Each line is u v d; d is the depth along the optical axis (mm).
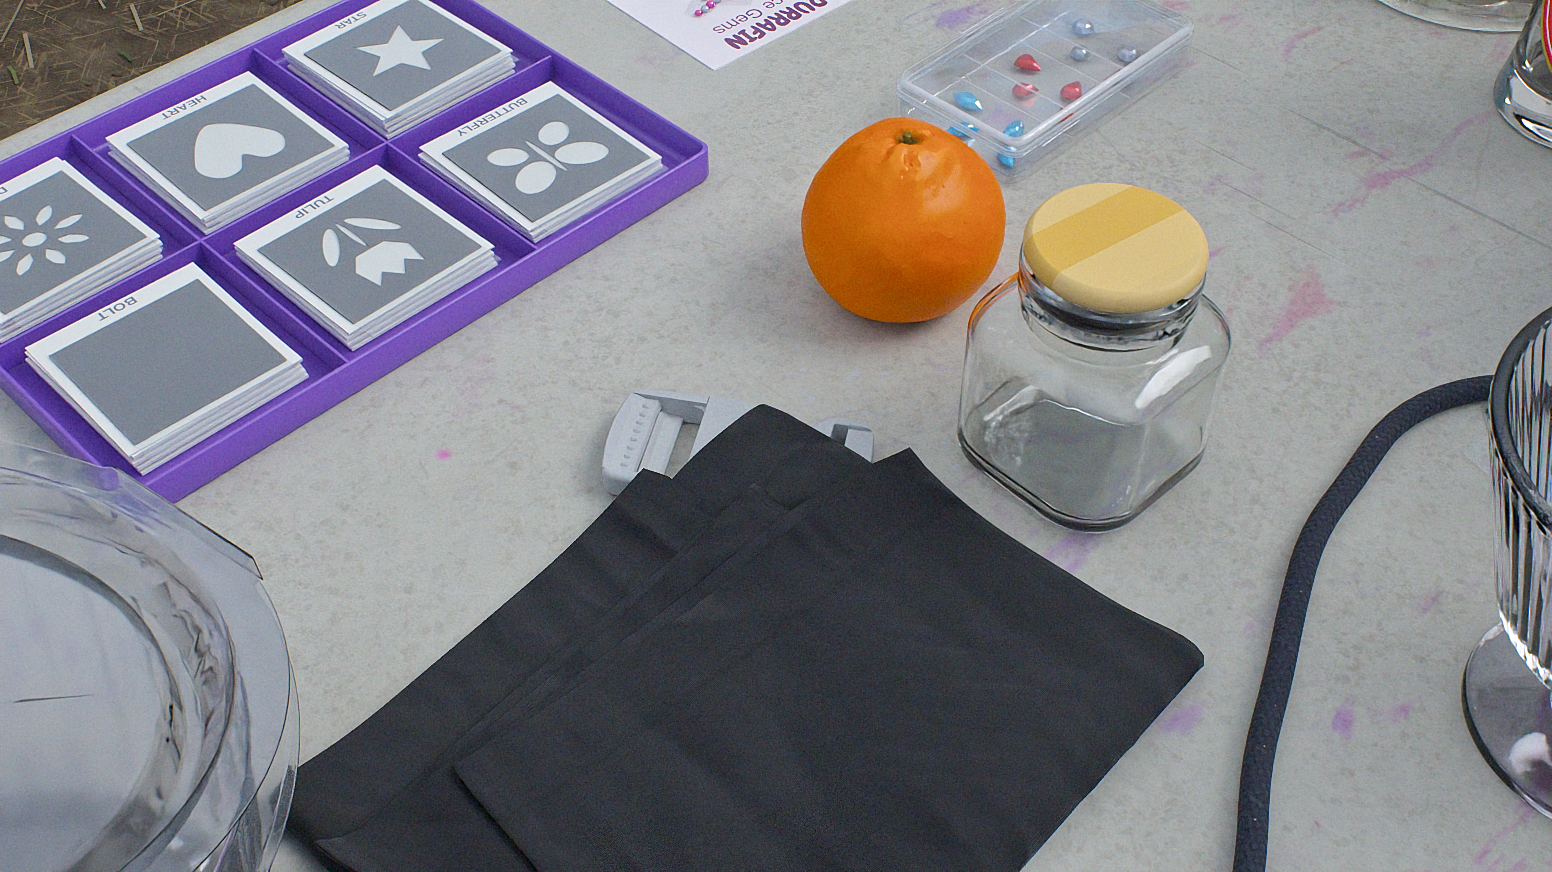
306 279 496
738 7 612
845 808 377
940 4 614
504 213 525
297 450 463
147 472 455
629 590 425
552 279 512
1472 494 453
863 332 496
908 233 465
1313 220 531
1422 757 397
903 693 399
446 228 512
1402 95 577
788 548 425
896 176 465
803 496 438
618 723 393
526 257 500
